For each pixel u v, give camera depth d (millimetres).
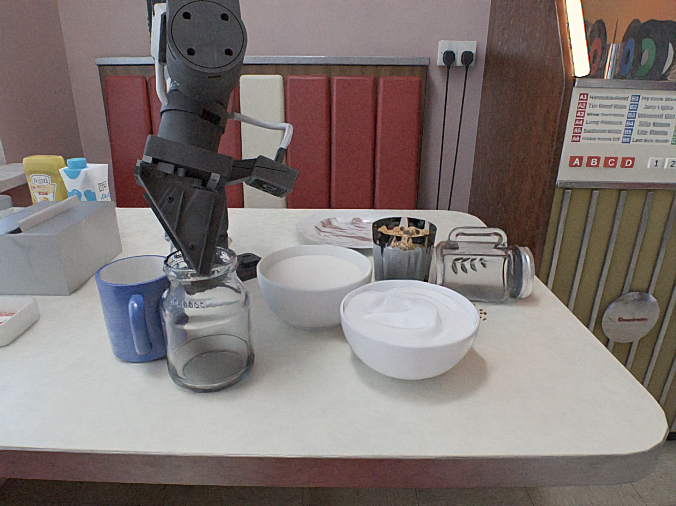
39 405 408
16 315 510
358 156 1492
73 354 485
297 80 1432
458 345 404
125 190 1523
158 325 464
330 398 424
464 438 377
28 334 521
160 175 373
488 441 374
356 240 818
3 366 462
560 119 961
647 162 993
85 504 1131
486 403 418
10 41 1211
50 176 813
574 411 407
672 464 1258
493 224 1365
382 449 366
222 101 420
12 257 593
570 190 1015
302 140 1480
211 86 364
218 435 378
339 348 503
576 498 1160
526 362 479
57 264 597
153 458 361
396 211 1015
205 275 383
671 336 1165
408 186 1516
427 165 1608
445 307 471
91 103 1533
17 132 1252
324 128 1470
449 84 1506
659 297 1122
